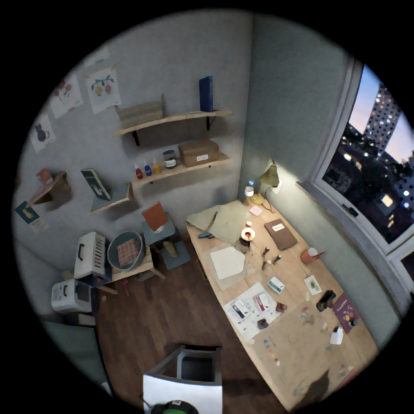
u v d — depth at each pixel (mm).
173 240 1529
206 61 451
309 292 546
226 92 654
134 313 981
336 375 200
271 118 661
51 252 673
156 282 1239
